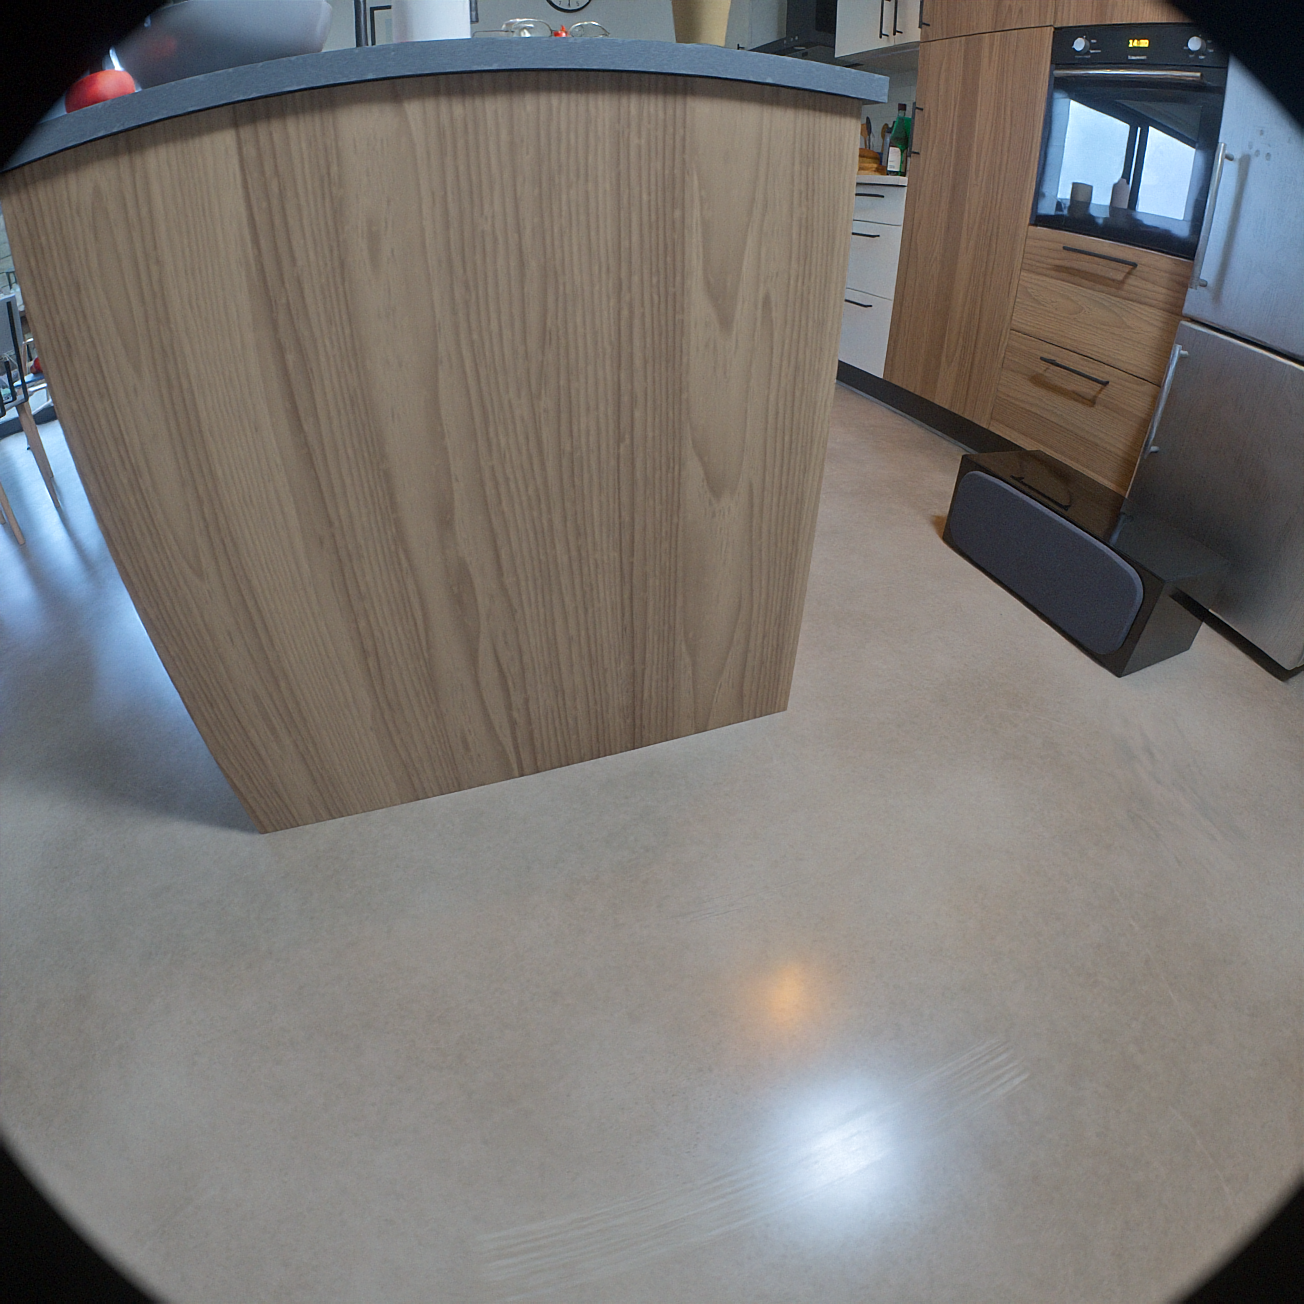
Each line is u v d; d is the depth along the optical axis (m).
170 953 0.695
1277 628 1.136
